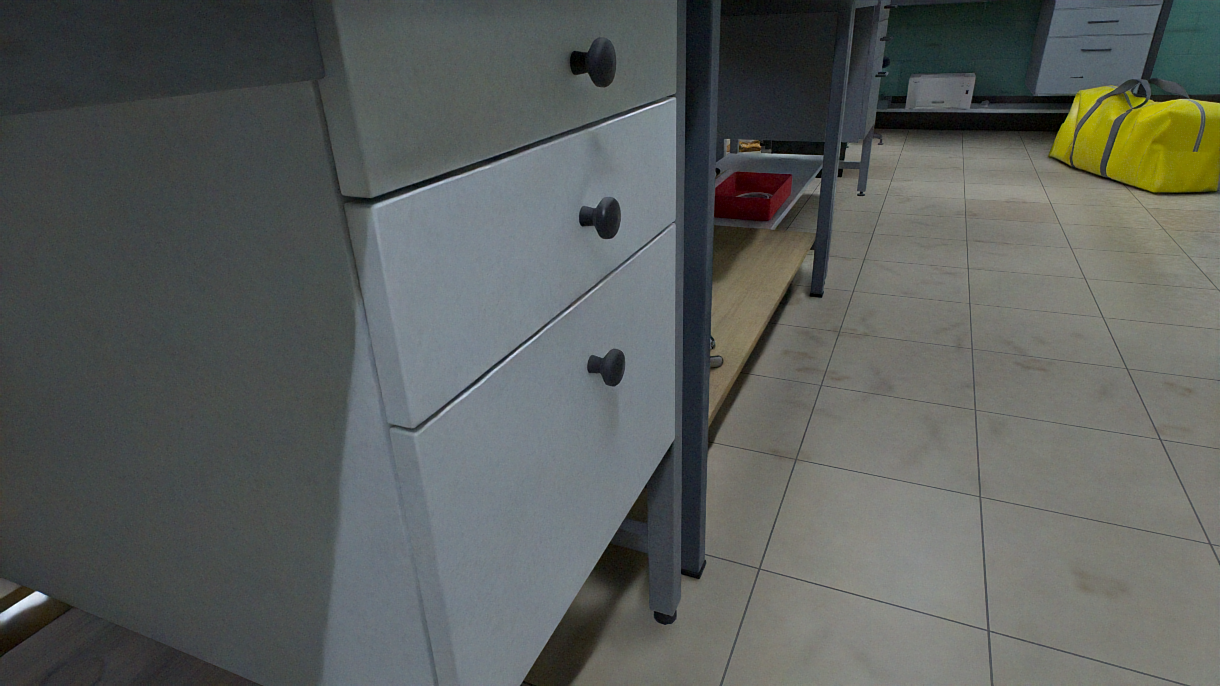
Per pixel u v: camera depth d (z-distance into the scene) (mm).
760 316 1442
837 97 1771
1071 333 1731
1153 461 1255
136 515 516
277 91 305
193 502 477
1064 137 3401
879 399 1477
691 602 991
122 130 354
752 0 1765
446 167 356
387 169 317
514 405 454
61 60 204
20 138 389
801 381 1558
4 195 417
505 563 474
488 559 452
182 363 416
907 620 951
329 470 402
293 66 275
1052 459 1268
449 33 343
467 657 446
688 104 756
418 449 368
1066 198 2851
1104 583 1002
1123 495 1174
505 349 434
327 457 398
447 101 349
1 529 624
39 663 745
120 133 355
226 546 483
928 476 1234
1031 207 2754
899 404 1456
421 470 373
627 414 654
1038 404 1439
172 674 724
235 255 359
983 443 1320
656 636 940
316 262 338
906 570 1034
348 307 342
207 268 372
